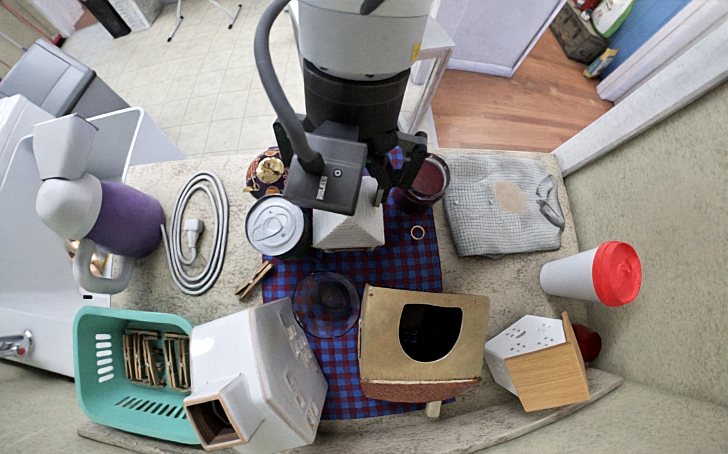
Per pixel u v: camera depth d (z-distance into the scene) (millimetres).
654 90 235
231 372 155
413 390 242
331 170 141
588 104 1839
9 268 296
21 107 333
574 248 407
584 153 390
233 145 1311
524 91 1725
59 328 255
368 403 299
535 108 1689
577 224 434
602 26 1583
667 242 245
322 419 284
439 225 385
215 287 316
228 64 1469
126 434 176
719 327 157
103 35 1455
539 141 1600
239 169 369
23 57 419
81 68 618
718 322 159
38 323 244
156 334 268
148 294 294
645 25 1339
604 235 367
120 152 526
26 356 217
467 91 1629
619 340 310
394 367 240
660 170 254
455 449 226
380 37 113
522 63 1831
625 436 167
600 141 350
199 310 303
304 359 257
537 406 229
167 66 1416
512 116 1625
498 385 326
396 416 298
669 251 241
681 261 221
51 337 245
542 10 1138
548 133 1637
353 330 327
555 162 454
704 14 794
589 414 235
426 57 732
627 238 318
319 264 347
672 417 157
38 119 392
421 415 302
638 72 1491
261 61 89
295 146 101
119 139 476
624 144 314
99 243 219
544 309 368
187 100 1356
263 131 1358
